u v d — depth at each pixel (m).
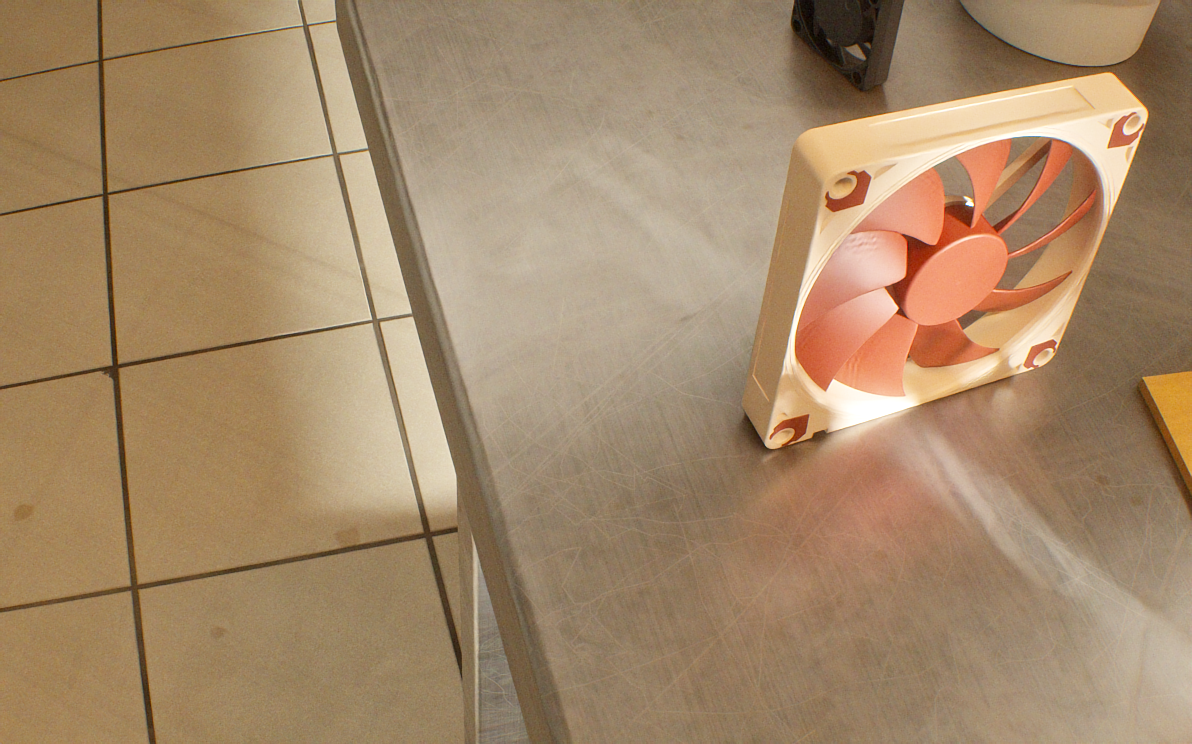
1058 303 0.349
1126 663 0.309
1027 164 0.318
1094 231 0.332
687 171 0.417
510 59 0.451
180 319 1.605
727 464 0.347
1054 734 0.298
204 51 1.938
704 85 0.444
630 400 0.360
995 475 0.345
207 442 1.491
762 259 0.393
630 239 0.398
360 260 1.669
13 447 1.483
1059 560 0.328
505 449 0.350
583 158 0.420
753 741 0.299
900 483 0.344
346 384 1.544
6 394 1.531
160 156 1.791
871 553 0.330
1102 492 0.342
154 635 1.338
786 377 0.328
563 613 0.320
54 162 1.786
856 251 0.311
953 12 0.478
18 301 1.623
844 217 0.291
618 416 0.357
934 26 0.471
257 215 1.717
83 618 1.348
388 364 1.565
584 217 0.403
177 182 1.760
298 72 1.903
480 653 0.763
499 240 0.397
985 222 0.319
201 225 1.706
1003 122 0.292
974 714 0.302
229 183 1.755
